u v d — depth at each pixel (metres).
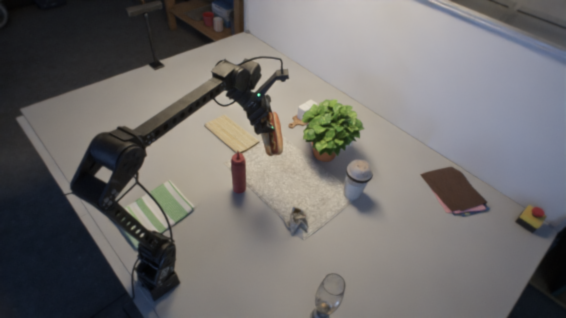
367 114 1.719
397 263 1.183
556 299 1.853
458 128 1.443
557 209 1.303
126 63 3.131
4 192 2.115
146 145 0.733
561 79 1.104
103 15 3.692
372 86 1.669
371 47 1.570
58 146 1.418
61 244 1.918
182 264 1.120
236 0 2.630
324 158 1.453
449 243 1.253
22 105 2.650
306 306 1.061
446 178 1.446
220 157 1.448
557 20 1.751
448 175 1.459
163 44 3.397
